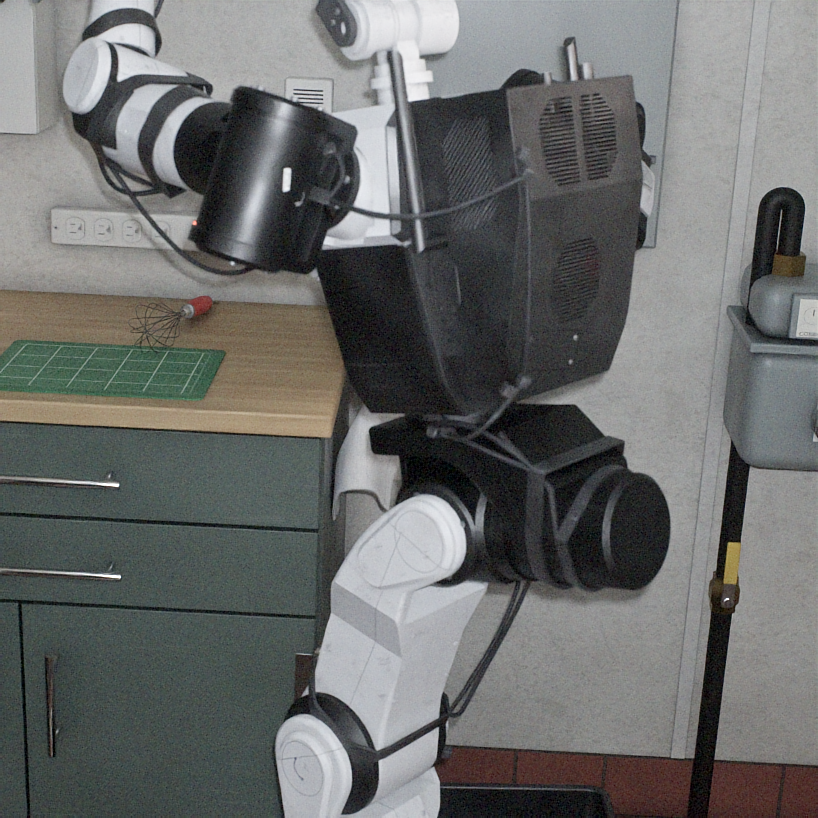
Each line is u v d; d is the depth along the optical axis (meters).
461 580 1.580
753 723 2.702
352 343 1.548
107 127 1.543
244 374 2.131
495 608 2.649
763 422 2.285
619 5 2.220
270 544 2.053
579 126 1.448
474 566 1.567
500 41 2.242
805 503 2.569
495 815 2.666
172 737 2.151
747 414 2.296
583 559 1.482
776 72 2.348
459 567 1.573
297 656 2.103
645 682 2.684
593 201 1.471
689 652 2.660
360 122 1.461
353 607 1.690
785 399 2.272
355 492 2.589
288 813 1.791
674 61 2.348
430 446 1.569
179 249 1.565
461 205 1.364
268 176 1.371
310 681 1.782
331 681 1.768
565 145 1.432
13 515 2.057
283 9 2.343
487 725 2.721
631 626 2.651
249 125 1.370
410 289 1.468
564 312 1.485
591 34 2.234
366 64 2.365
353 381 1.570
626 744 2.724
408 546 1.585
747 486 2.423
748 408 2.292
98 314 2.381
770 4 2.314
